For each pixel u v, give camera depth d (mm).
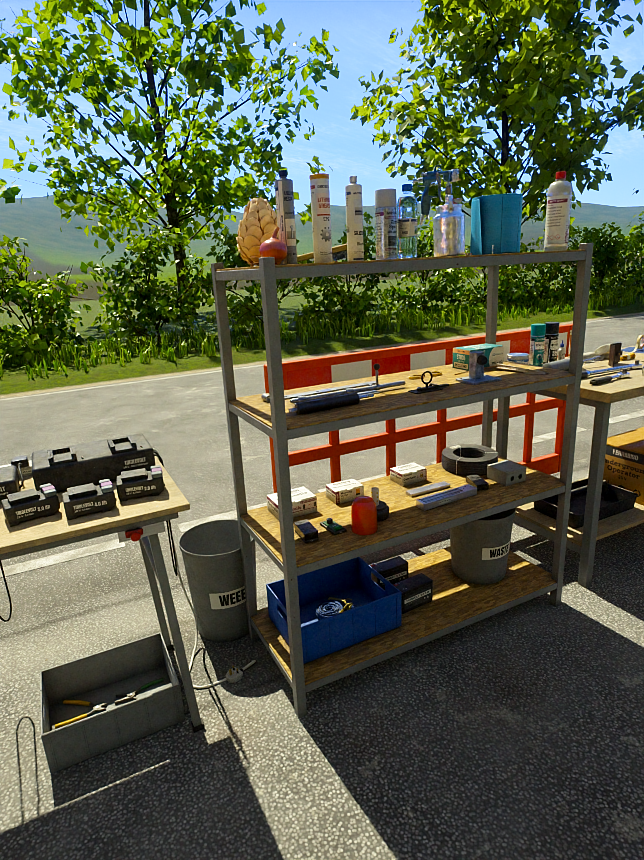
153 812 1475
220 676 1958
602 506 2491
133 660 1953
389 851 1344
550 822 1392
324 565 1656
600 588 2349
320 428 1535
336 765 1584
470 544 2165
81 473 1592
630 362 2582
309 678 1759
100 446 1702
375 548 1731
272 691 1875
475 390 1796
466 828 1389
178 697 1731
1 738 1742
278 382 1441
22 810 1500
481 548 2153
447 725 1699
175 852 1369
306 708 1759
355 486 2039
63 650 2142
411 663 1970
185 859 1352
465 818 1414
